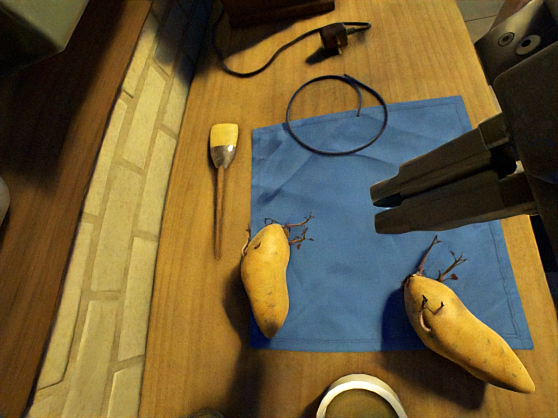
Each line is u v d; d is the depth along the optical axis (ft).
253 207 1.107
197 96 1.458
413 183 0.402
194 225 1.173
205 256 1.105
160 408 0.943
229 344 0.951
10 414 0.578
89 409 0.828
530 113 0.186
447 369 0.721
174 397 0.942
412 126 1.008
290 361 0.869
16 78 0.623
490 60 0.273
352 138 1.071
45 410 0.716
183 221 1.199
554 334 0.670
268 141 1.193
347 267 0.916
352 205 0.982
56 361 0.744
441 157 0.357
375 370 0.781
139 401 1.037
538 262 0.734
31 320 0.624
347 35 1.188
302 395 0.819
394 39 1.180
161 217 1.314
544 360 0.659
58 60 0.723
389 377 0.762
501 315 0.719
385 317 0.825
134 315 1.066
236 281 1.027
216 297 1.030
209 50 1.582
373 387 0.697
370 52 1.195
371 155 1.022
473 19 4.209
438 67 1.060
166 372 0.986
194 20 1.640
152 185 1.256
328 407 0.722
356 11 1.318
